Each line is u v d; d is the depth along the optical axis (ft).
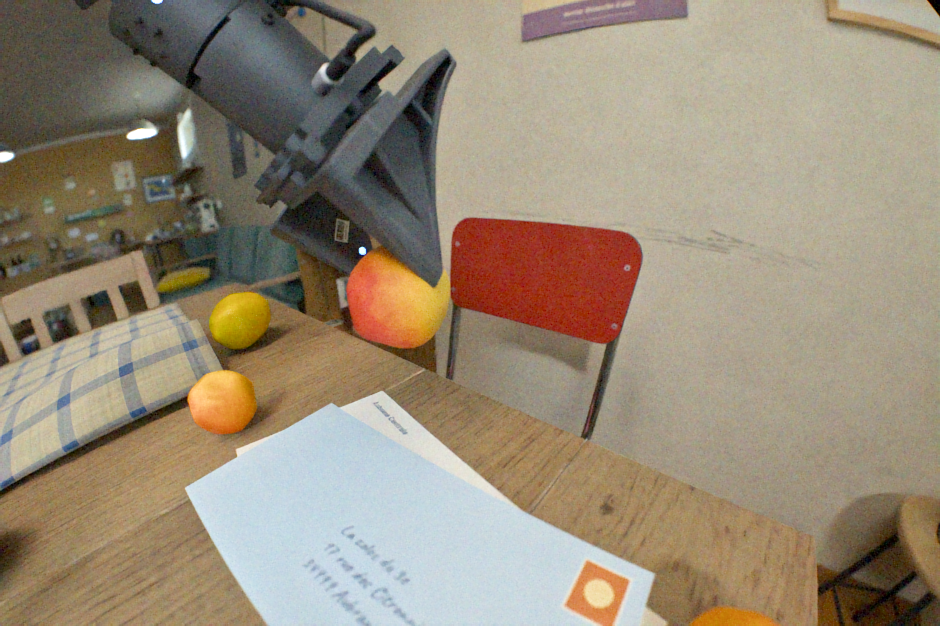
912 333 1.235
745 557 0.386
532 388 3.653
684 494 0.507
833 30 0.899
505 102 2.532
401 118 0.461
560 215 2.685
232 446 0.629
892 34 0.647
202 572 0.384
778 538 0.400
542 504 0.515
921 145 0.840
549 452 0.621
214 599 0.352
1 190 7.068
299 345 1.068
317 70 0.391
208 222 8.535
